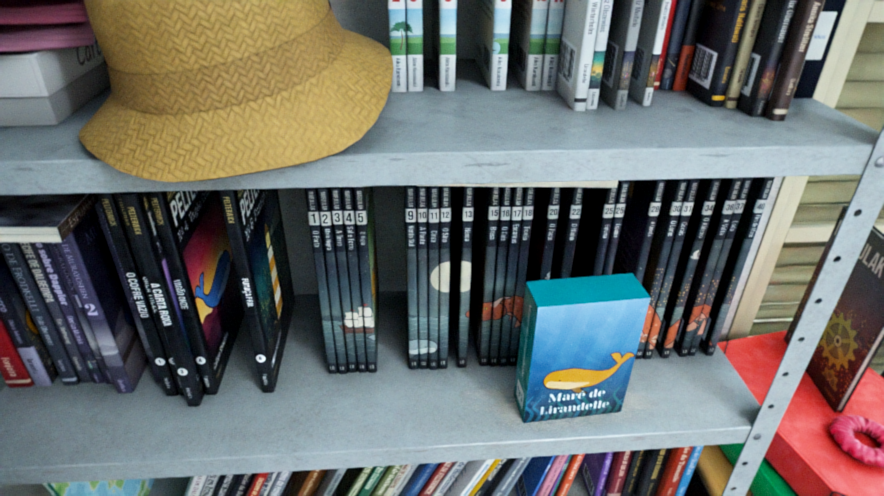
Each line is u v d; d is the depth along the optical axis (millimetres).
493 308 696
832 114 545
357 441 641
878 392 891
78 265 597
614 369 640
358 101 451
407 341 784
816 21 480
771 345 978
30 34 467
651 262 696
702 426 665
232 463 625
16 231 497
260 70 407
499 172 464
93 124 442
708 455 927
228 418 666
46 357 697
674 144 473
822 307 570
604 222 640
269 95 416
